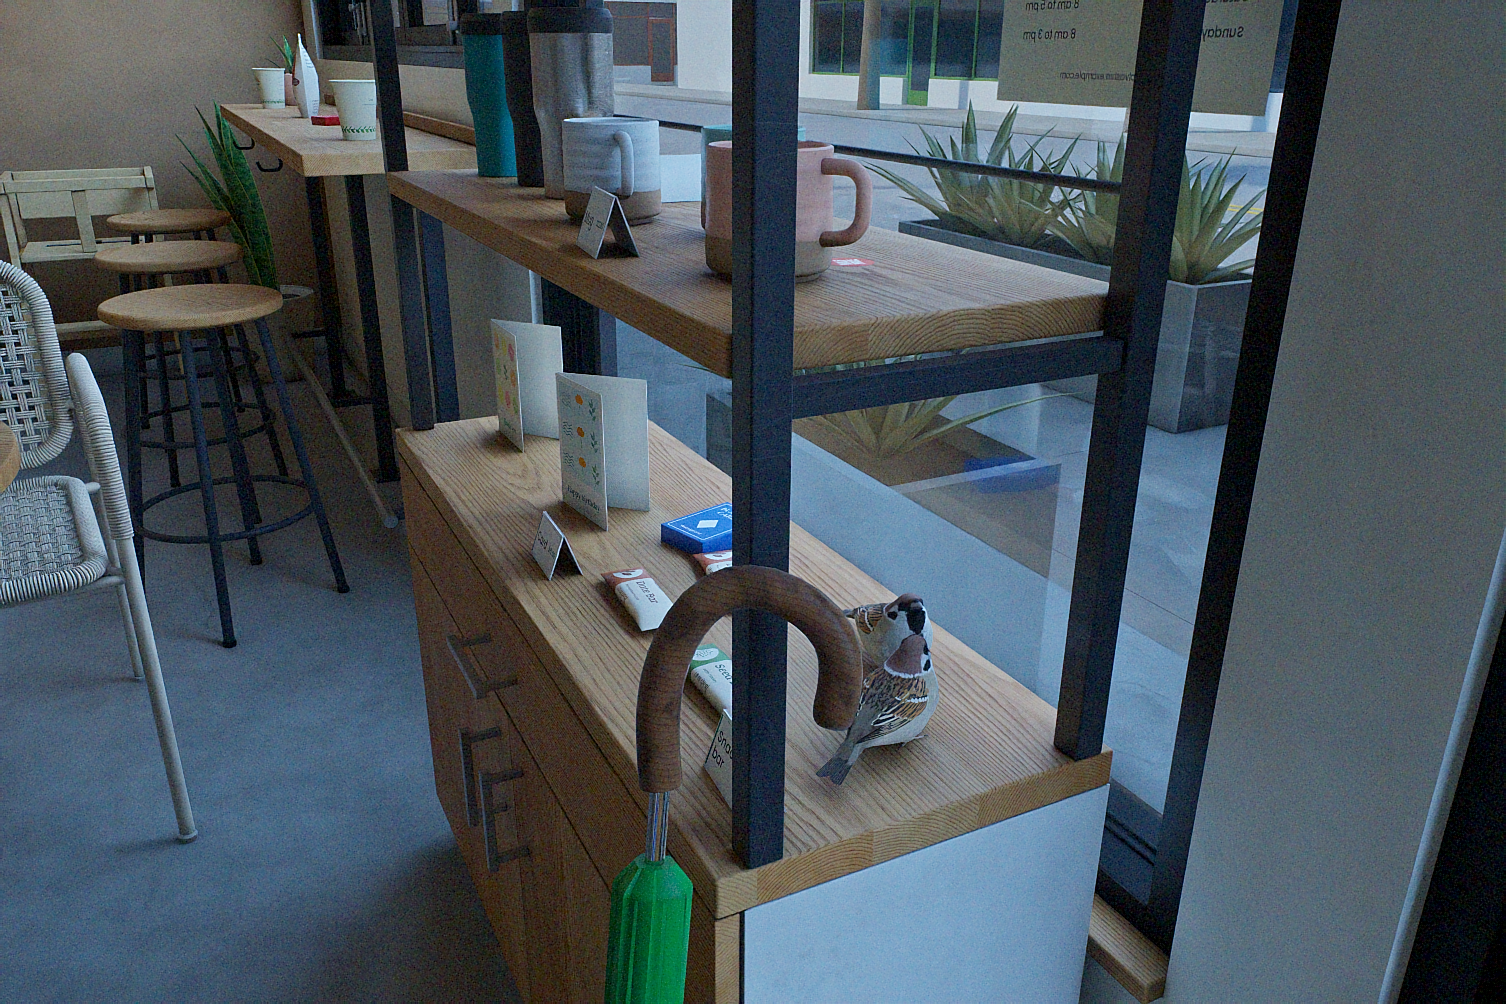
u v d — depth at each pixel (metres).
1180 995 0.853
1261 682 0.738
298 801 1.828
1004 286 0.730
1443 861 0.666
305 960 1.510
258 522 2.891
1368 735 0.674
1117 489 0.739
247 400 3.900
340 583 2.519
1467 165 0.571
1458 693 0.620
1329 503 0.672
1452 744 0.634
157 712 1.677
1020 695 0.897
